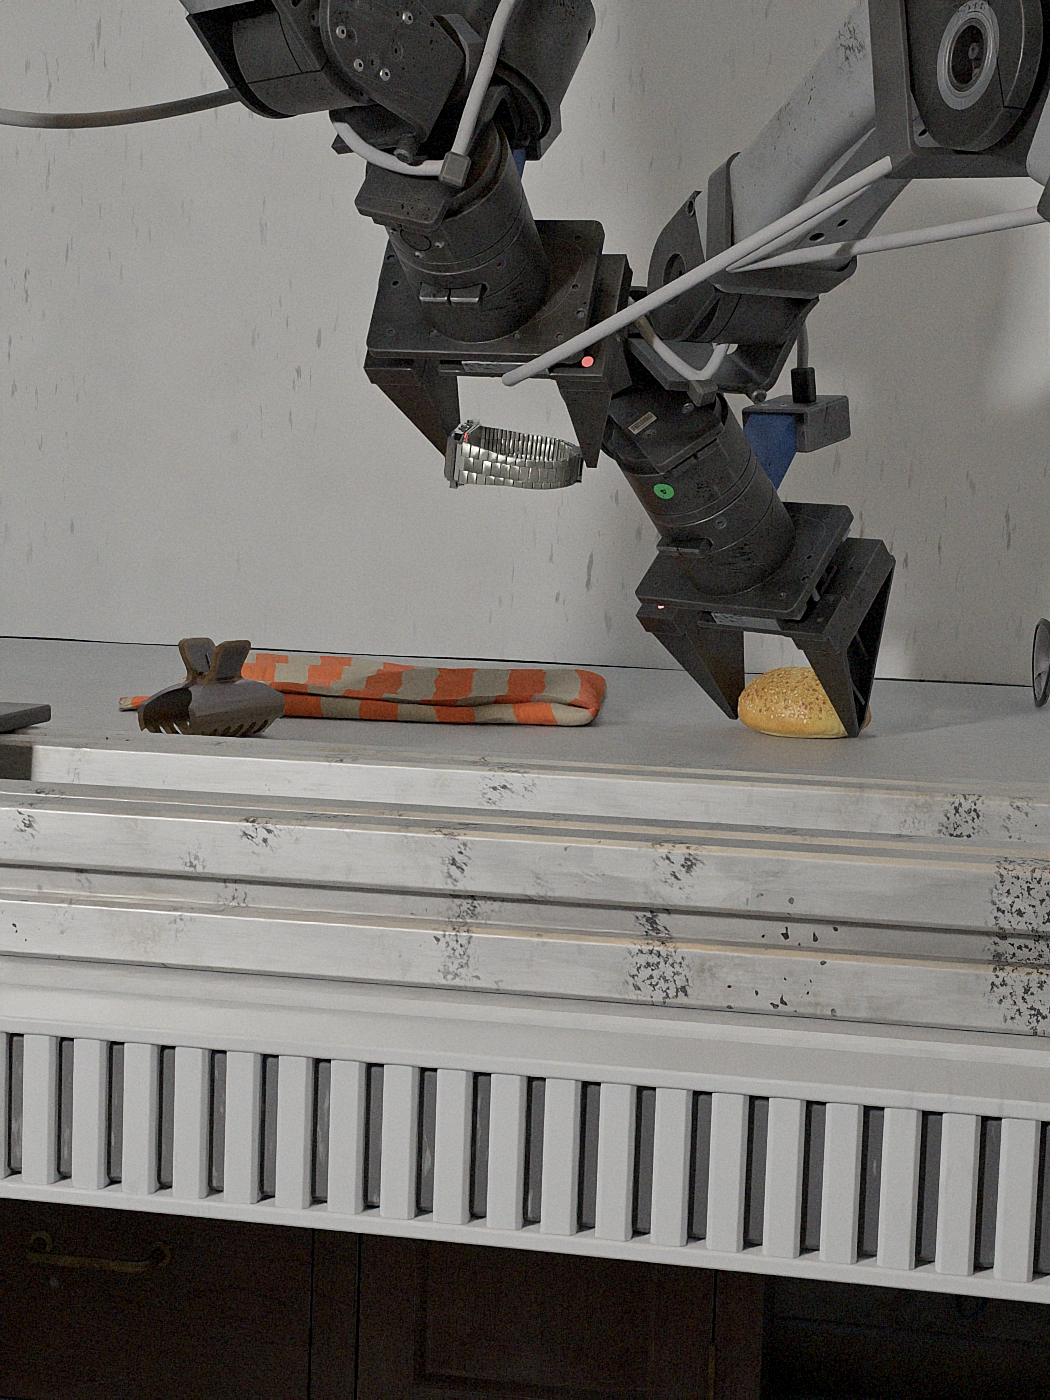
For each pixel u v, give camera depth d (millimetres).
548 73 849
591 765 632
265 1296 1764
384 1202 460
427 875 495
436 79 797
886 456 1494
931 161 741
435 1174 458
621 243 1511
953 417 1484
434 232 835
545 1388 1735
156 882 515
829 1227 441
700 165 1488
